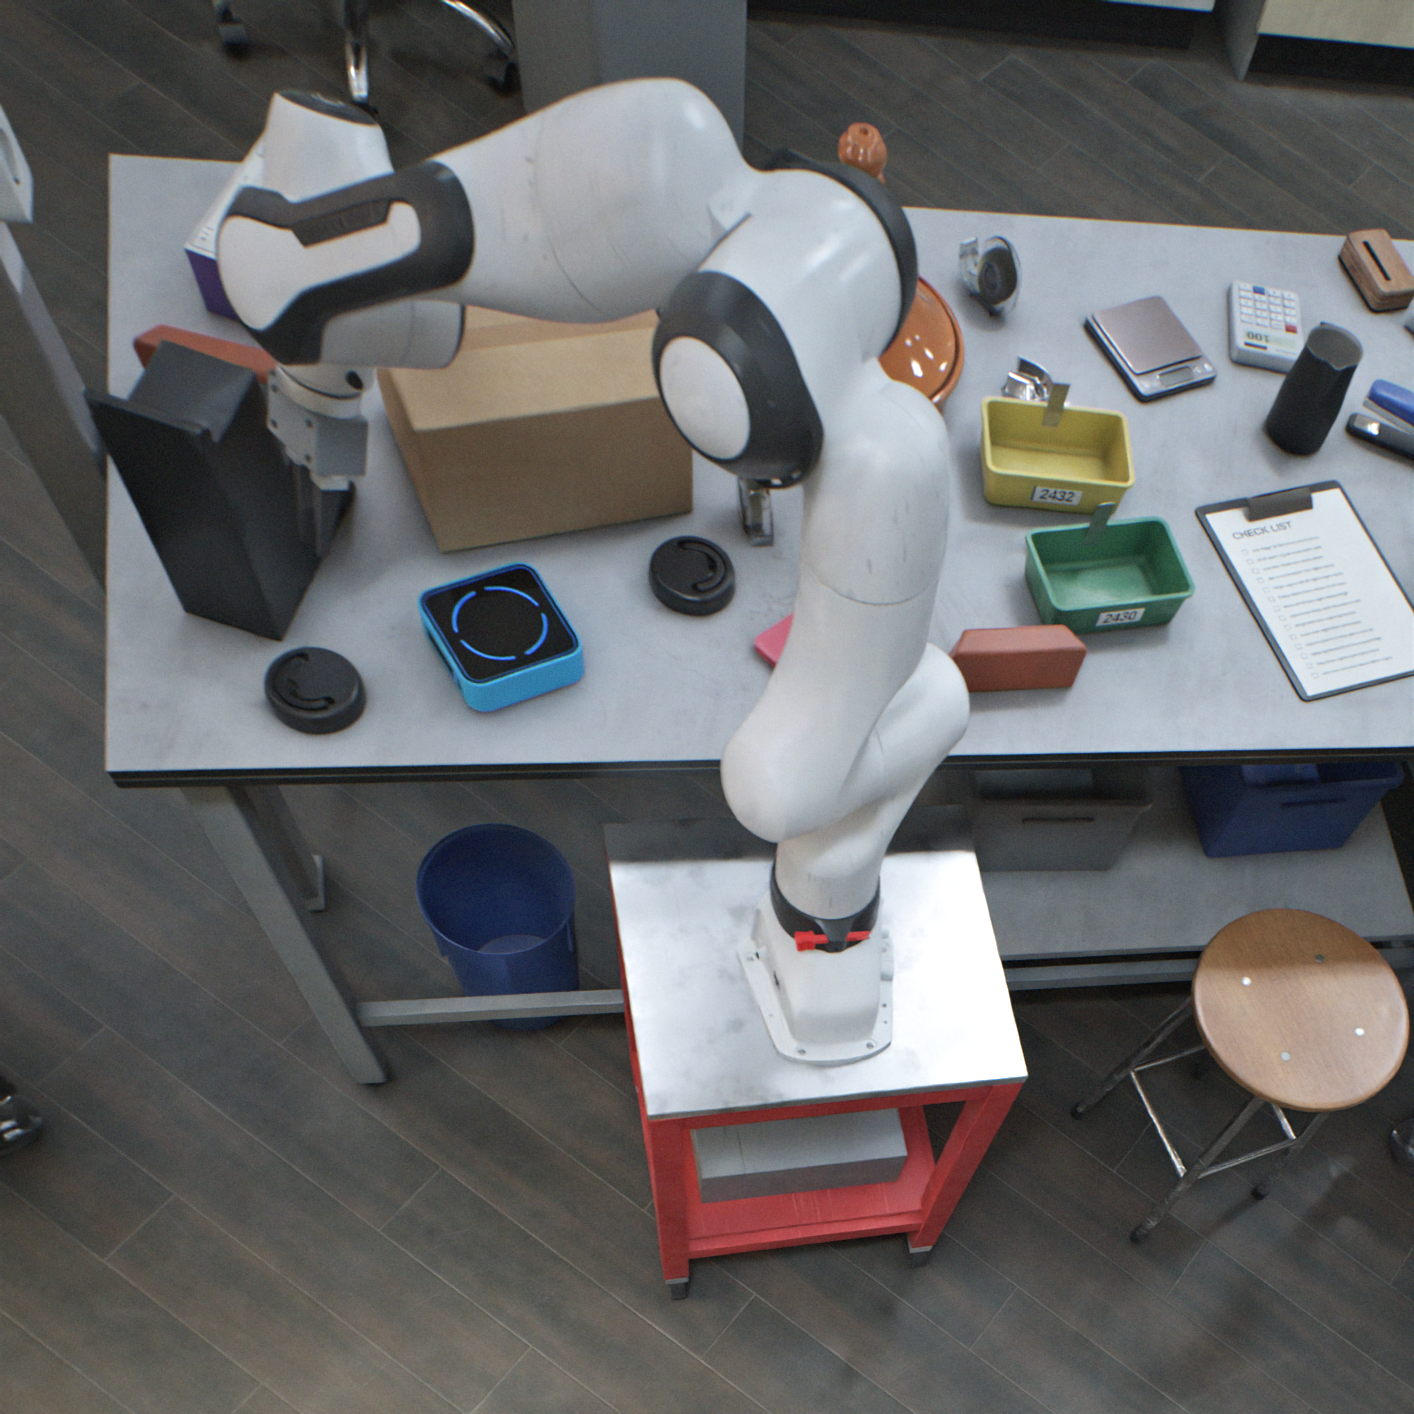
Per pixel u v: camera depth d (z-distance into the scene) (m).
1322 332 1.514
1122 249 1.649
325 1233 1.928
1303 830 2.073
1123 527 1.451
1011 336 1.573
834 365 0.769
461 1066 2.037
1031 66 2.948
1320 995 1.712
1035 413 1.485
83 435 1.288
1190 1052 2.021
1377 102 3.113
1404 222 3.000
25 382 1.229
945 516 0.863
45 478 1.324
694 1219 1.796
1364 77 3.117
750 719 1.025
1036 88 2.928
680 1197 1.573
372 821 2.135
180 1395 1.829
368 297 0.834
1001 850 1.971
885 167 2.776
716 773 1.353
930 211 1.613
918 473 0.813
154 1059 1.962
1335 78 3.110
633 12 2.317
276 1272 1.900
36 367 1.217
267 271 0.851
